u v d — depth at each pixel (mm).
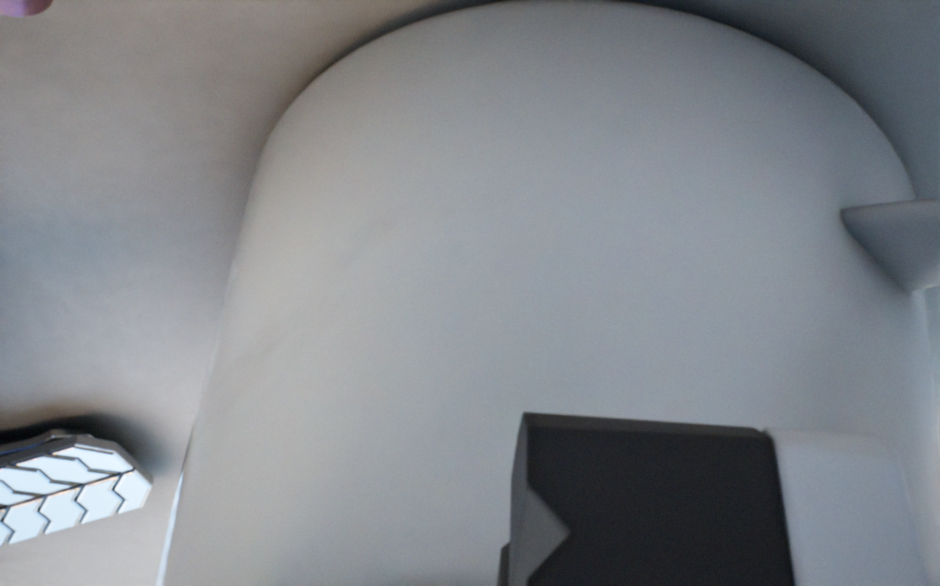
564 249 162
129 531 290
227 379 175
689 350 156
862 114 191
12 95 208
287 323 170
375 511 147
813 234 172
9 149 216
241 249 192
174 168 216
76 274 235
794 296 166
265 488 156
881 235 175
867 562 62
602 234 163
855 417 162
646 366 154
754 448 66
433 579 141
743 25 188
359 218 172
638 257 162
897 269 179
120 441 268
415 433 151
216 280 233
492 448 149
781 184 174
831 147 182
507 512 144
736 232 167
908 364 176
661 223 165
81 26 198
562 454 65
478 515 144
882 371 170
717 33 183
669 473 65
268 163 197
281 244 180
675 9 187
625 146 170
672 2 187
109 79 205
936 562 167
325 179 180
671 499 64
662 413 151
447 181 170
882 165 190
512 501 71
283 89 203
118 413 261
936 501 173
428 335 158
